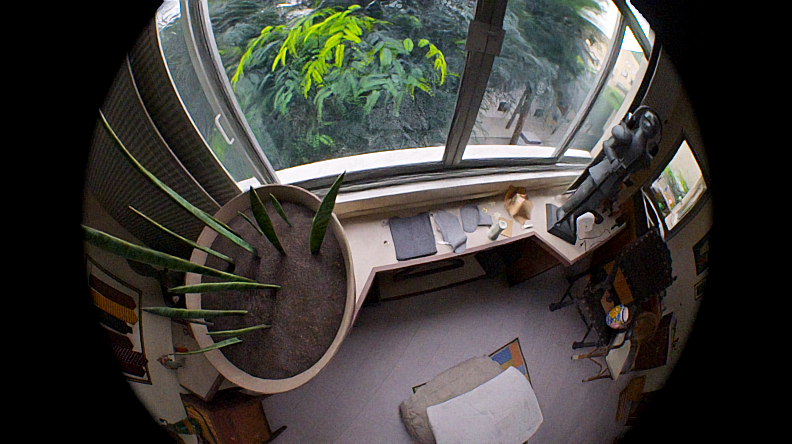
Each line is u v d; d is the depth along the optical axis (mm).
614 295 883
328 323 323
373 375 1109
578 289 1386
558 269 1516
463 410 634
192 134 259
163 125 184
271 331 302
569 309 1293
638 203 961
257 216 283
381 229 871
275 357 274
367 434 820
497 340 1230
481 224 880
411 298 1423
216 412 296
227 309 307
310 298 345
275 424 735
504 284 1470
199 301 296
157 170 233
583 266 1512
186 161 304
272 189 439
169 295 450
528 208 916
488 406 607
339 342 272
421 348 1226
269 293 342
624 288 965
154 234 410
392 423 890
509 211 909
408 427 802
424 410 835
